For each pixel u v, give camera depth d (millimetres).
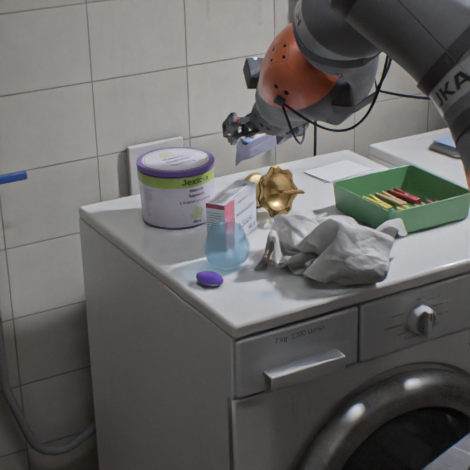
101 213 2131
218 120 2383
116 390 2197
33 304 2310
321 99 1760
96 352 2249
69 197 2272
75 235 2306
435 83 1371
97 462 2514
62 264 2313
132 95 2268
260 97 1850
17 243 2249
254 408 1783
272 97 1791
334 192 2109
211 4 2288
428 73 1368
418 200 2121
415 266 1884
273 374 1749
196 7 2274
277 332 1751
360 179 2140
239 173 2312
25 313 2308
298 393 1818
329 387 1846
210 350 1792
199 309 1795
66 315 2356
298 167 2336
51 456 2449
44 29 2135
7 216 2220
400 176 2184
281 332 1754
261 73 1788
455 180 2246
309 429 1855
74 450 2473
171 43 2273
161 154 2088
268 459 1832
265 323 1734
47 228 2270
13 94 2146
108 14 2188
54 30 2145
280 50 1736
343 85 1768
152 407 2055
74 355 2396
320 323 1786
